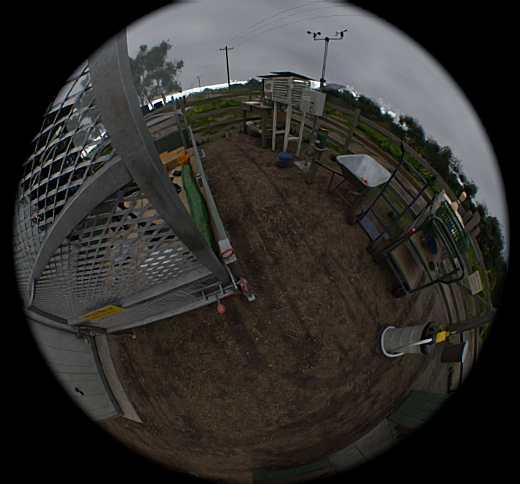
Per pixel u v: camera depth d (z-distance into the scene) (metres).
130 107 0.051
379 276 1.253
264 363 0.903
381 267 1.306
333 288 1.229
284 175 2.074
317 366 0.859
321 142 1.371
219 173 2.114
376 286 1.200
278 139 2.842
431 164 2.797
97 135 14.457
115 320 0.430
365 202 1.838
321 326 1.054
